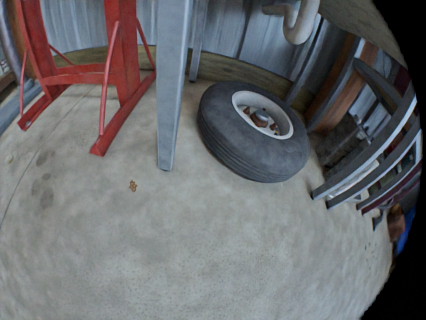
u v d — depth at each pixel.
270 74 0.526
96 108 0.494
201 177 0.352
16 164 0.324
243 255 0.240
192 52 0.566
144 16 0.478
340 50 0.220
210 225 0.283
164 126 0.228
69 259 0.208
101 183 0.326
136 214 0.291
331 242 0.208
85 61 0.687
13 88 0.742
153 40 0.583
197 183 0.342
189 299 0.186
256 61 0.533
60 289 0.156
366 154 0.118
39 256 0.189
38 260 0.182
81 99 0.533
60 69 0.479
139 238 0.261
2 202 0.235
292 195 0.322
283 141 0.298
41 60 0.395
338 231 0.222
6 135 0.399
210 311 0.165
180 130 0.441
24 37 0.241
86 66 0.460
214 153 0.370
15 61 0.383
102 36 0.580
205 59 0.579
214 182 0.345
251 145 0.285
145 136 0.420
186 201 0.315
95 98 0.534
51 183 0.308
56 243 0.222
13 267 0.136
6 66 0.529
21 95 0.362
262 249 0.243
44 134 0.410
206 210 0.304
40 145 0.379
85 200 0.296
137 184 0.332
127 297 0.181
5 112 0.442
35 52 0.341
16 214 0.232
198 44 0.475
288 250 0.231
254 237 0.263
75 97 0.545
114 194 0.313
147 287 0.199
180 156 0.386
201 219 0.291
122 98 0.455
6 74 0.529
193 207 0.307
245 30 0.435
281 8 0.179
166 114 0.207
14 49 0.333
